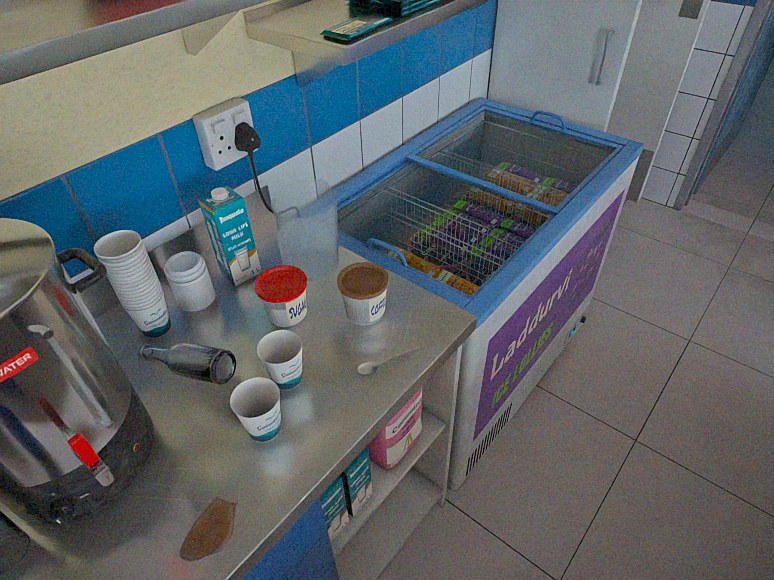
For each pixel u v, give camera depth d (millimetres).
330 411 950
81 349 697
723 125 2714
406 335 1078
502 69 1972
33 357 626
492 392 1529
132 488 853
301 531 898
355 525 1219
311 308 1143
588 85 1801
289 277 1082
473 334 1206
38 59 639
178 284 1094
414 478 1682
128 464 828
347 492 1158
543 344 1797
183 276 1085
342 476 1121
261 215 1393
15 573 764
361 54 1035
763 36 2417
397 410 984
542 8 1761
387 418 962
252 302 1162
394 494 1646
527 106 1988
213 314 1138
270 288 1060
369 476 1201
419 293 1167
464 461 1623
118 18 694
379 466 1319
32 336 618
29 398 644
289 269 1099
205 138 1134
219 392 987
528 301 1416
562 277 1602
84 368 705
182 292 1110
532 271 1327
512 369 1601
